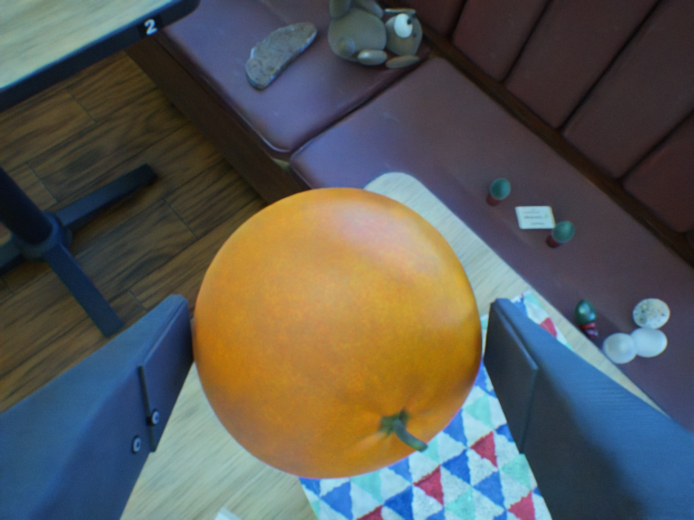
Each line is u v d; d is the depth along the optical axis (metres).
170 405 0.119
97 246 1.288
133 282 1.260
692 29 0.712
